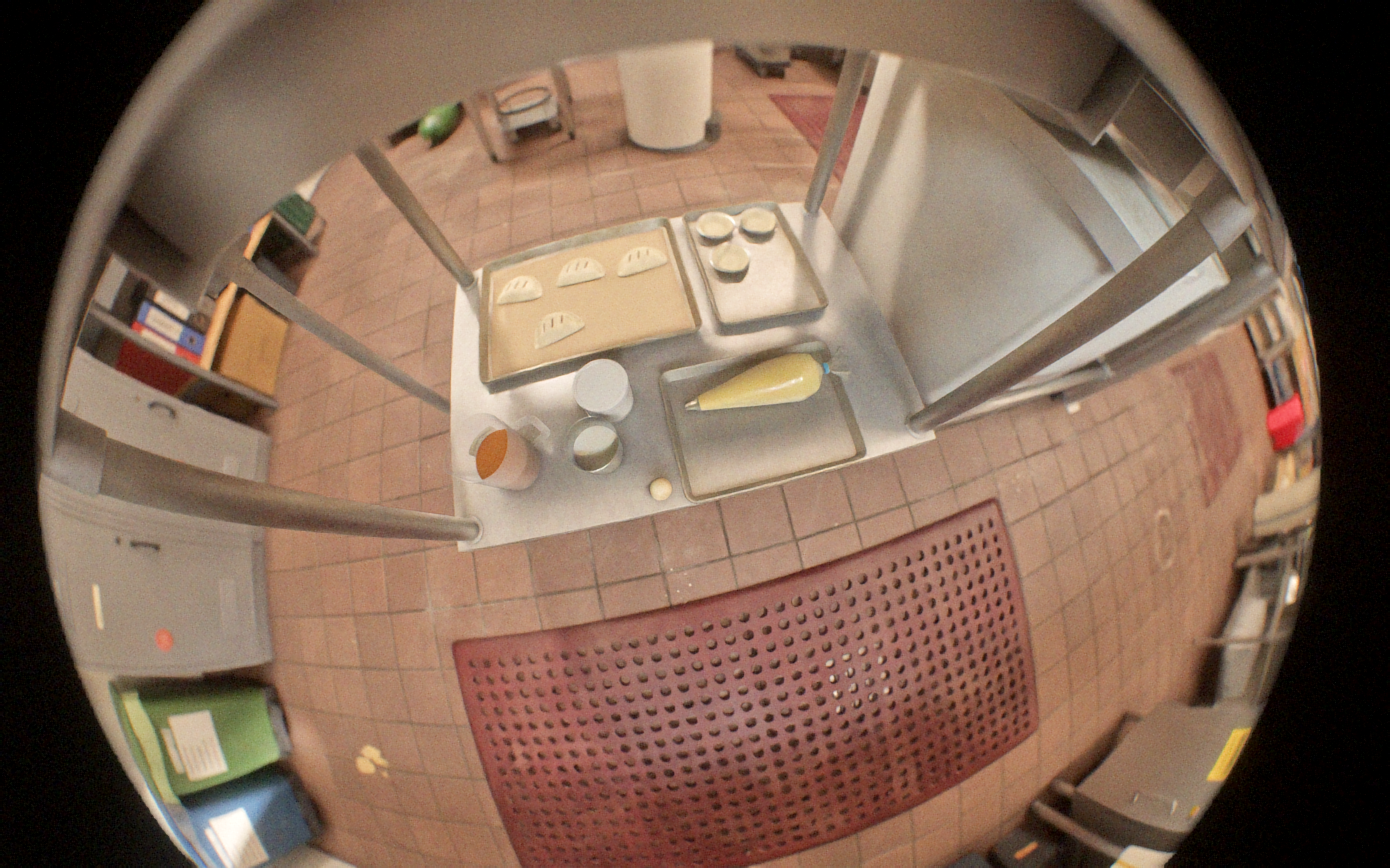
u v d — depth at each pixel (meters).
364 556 0.800
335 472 0.874
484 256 1.068
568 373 0.653
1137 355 0.512
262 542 0.806
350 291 1.087
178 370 0.561
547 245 0.722
